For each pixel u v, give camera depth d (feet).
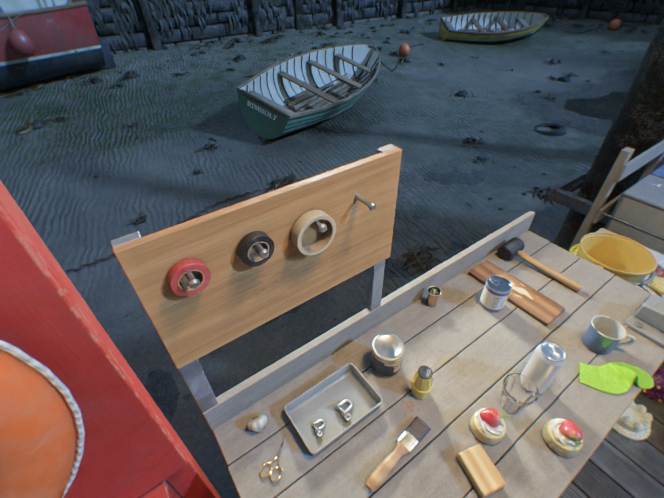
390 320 3.733
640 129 9.346
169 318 1.995
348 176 2.247
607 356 3.341
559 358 2.780
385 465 2.599
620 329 3.306
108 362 1.781
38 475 1.470
